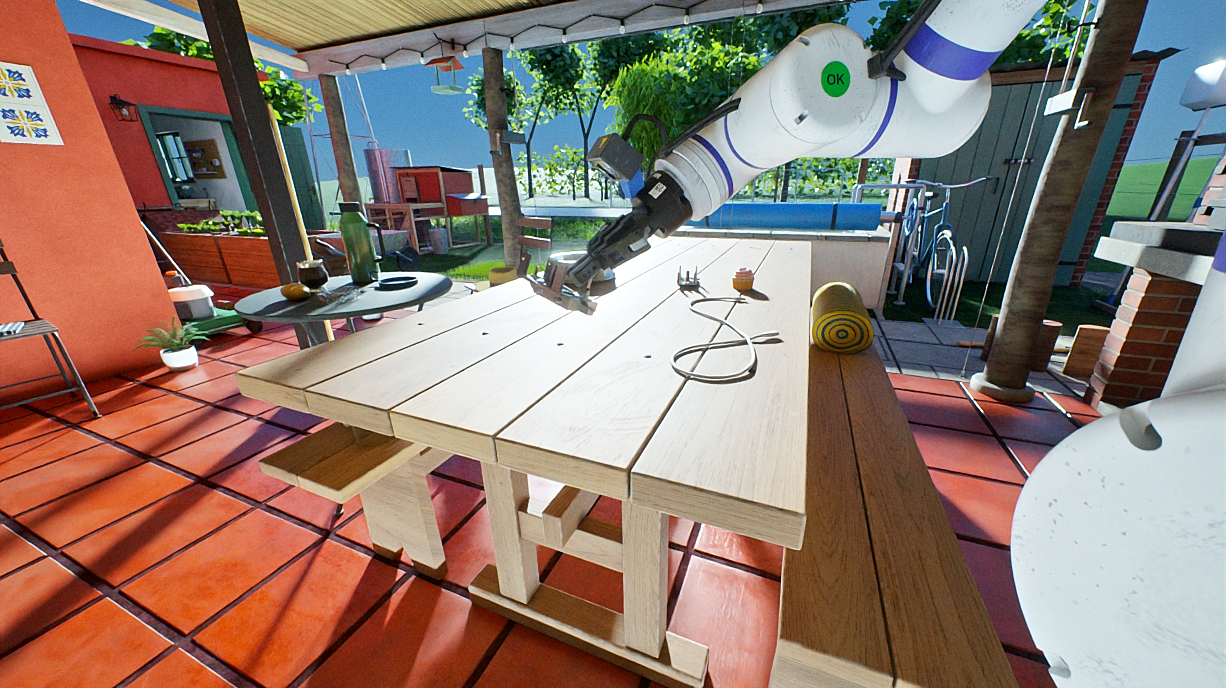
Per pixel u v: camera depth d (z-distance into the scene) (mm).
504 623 1067
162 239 5176
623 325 885
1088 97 1673
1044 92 3932
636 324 891
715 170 507
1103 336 2279
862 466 928
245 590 1163
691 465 441
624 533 837
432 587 1166
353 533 1351
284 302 1286
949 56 381
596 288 1207
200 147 7858
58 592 1164
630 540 837
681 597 1129
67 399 2245
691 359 708
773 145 435
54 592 1164
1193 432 121
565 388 612
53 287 2279
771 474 426
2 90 2063
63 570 1231
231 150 7207
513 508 943
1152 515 131
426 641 1027
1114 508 140
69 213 2299
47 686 943
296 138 7724
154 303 2645
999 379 2154
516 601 1053
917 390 2233
